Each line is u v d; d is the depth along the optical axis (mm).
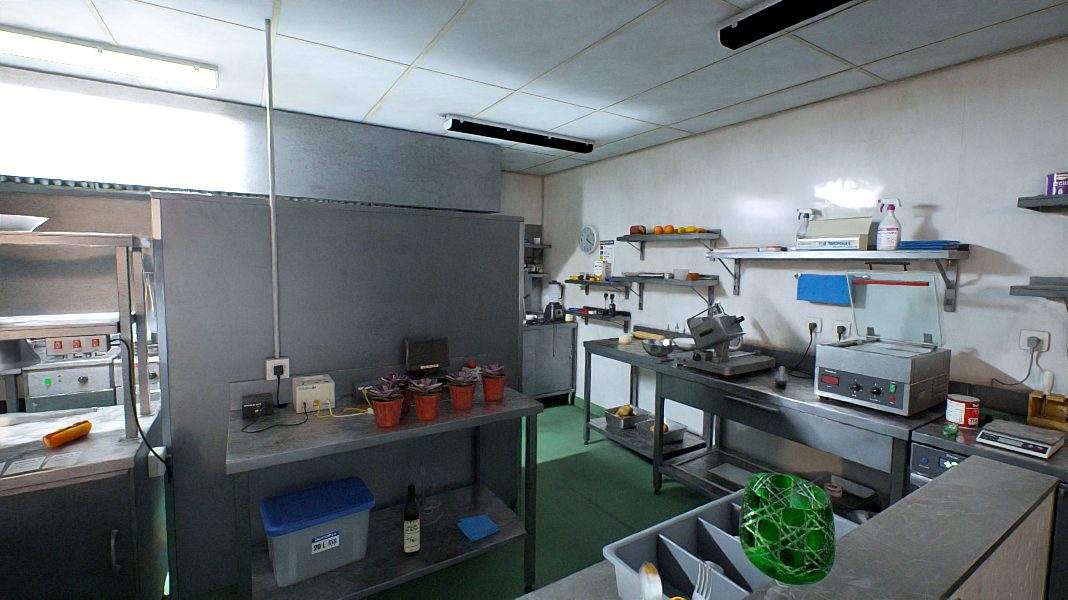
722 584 828
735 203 3292
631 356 3381
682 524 1000
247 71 2451
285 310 2050
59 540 1445
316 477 2166
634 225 3923
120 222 3428
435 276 2408
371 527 2148
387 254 2270
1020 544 674
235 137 2944
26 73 2439
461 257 2478
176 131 2785
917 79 2392
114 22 1952
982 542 586
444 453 2504
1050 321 2021
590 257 4682
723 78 2464
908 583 509
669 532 978
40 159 2488
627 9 1800
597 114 3097
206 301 1894
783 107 2911
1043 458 1617
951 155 2286
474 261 2520
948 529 614
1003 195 2134
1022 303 2092
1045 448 1626
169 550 1885
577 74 2435
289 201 2028
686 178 3647
